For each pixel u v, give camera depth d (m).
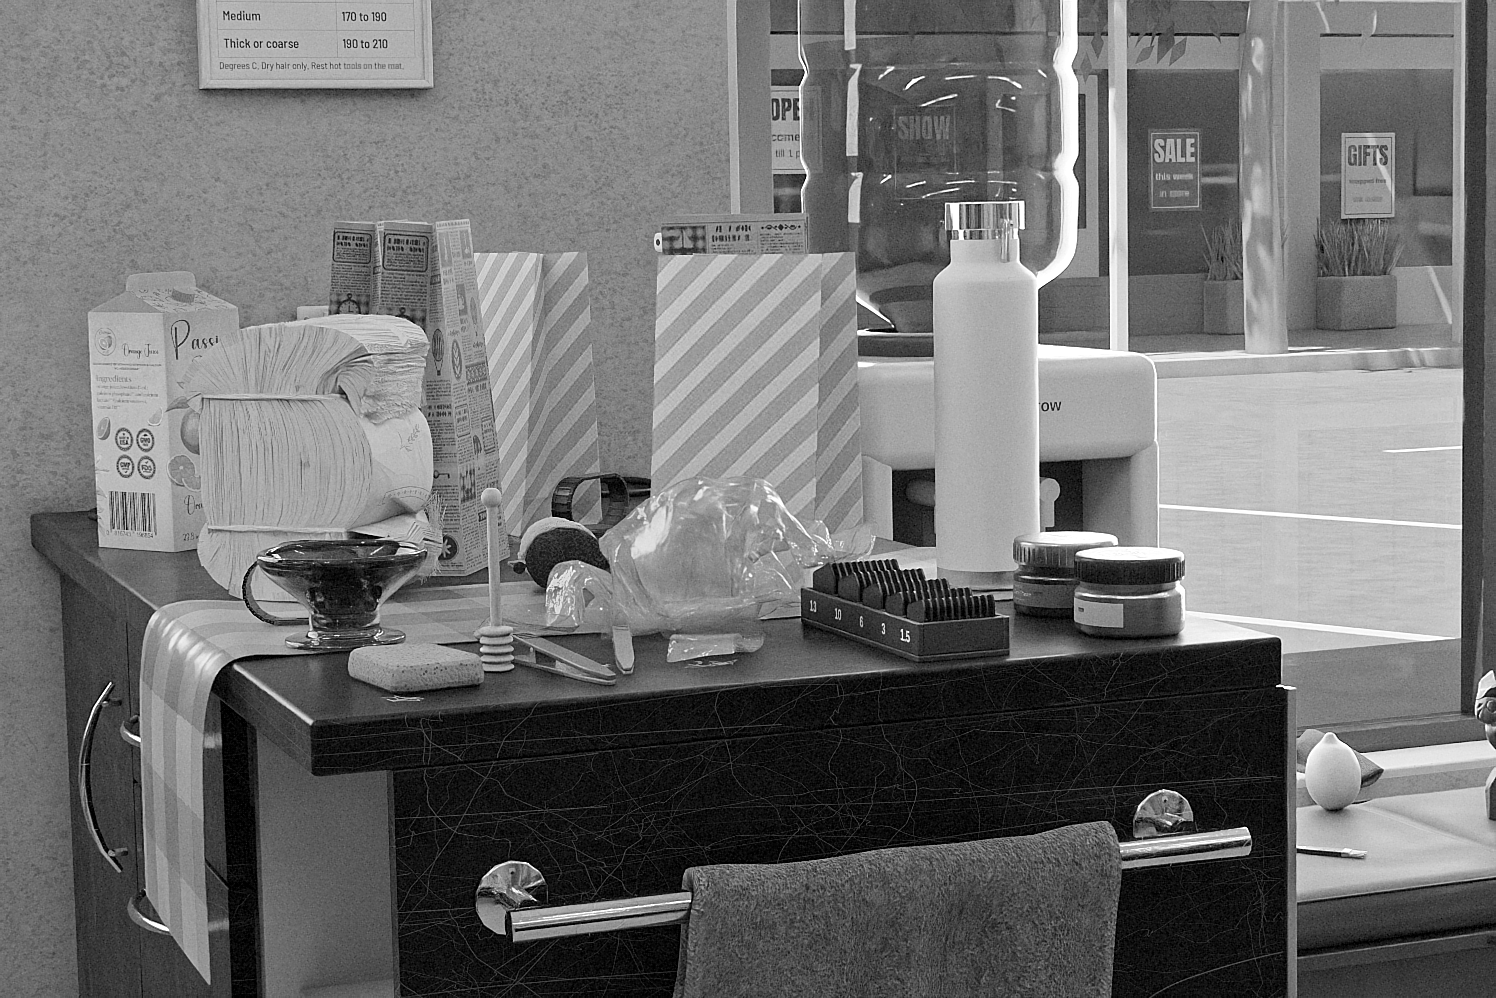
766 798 1.617
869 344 2.663
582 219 2.798
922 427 2.538
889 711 1.641
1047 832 1.614
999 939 1.587
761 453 1.980
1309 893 2.659
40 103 2.593
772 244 2.282
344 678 1.650
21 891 2.650
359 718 1.524
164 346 2.271
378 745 1.528
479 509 2.149
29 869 2.651
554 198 2.785
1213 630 1.767
